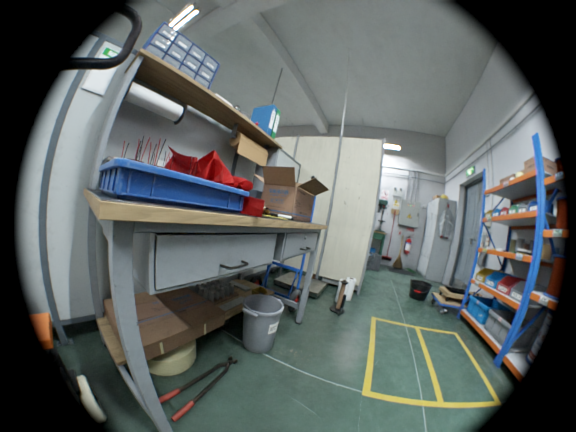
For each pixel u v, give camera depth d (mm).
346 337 1178
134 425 238
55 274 355
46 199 305
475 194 2403
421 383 652
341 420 488
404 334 1219
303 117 4986
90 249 483
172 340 560
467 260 2434
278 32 2003
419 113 3246
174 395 451
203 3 1264
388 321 1452
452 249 2935
